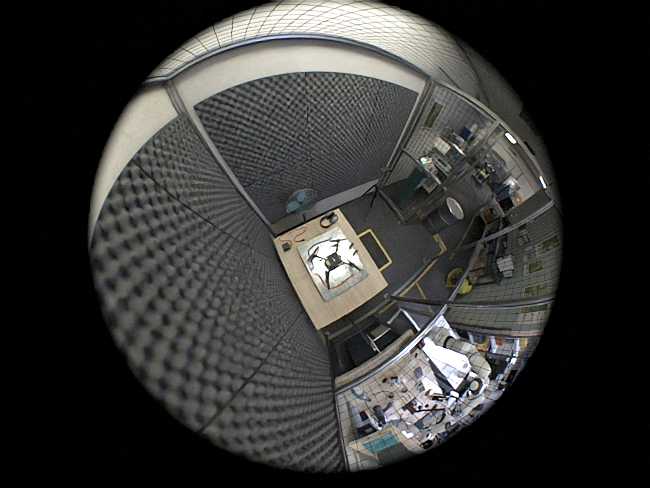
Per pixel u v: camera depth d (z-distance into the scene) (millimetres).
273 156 831
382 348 878
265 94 420
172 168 212
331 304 997
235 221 656
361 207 2266
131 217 73
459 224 2269
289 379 299
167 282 133
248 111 457
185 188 278
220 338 198
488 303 319
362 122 883
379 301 1656
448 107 862
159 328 73
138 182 86
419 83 546
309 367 485
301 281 1065
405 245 2008
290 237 1218
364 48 276
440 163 1782
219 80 224
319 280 1033
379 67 419
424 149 1761
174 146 215
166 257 150
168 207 190
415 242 2036
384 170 1306
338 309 981
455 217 1450
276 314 591
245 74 270
